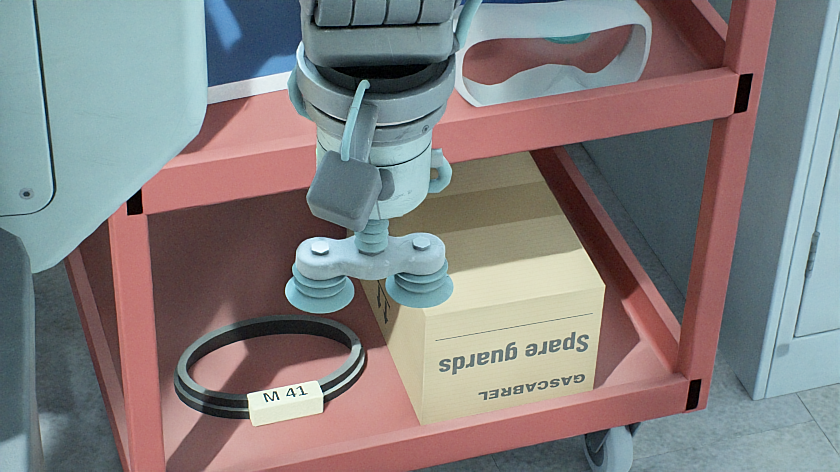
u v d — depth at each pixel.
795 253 1.683
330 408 1.568
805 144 1.605
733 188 1.442
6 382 0.438
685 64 1.443
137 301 1.324
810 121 1.591
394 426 1.554
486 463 1.715
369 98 0.803
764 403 1.789
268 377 1.595
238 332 1.619
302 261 0.889
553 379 1.565
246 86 1.383
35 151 0.495
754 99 1.393
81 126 0.494
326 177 0.762
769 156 1.667
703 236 1.477
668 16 1.494
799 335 1.752
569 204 1.789
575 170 1.782
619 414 1.558
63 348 1.817
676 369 1.576
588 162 2.082
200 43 0.486
